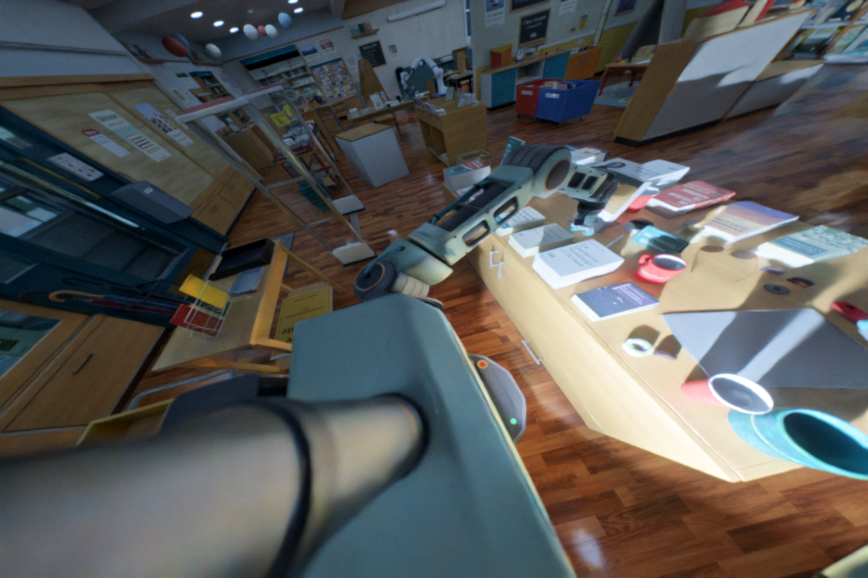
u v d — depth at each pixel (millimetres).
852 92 2522
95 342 1611
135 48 3932
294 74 7377
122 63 3126
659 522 818
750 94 2414
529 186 340
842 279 584
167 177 2787
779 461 402
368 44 7185
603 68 5185
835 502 773
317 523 57
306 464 62
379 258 331
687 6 4220
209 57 6247
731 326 558
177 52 4074
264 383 221
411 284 345
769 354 505
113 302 1703
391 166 3277
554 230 854
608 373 619
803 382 463
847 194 1615
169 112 3368
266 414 69
